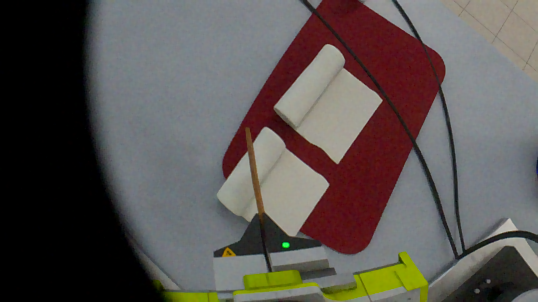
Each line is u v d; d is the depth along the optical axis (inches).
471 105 19.83
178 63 12.39
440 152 17.93
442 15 21.01
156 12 12.23
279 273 5.69
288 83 15.11
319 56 15.28
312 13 16.88
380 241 14.71
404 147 16.94
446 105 18.90
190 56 12.86
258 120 13.77
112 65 9.98
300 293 5.46
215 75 13.36
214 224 10.97
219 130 12.69
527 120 21.33
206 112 12.58
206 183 11.48
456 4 66.82
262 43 15.15
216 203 11.42
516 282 16.01
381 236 14.83
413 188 16.53
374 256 14.27
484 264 16.23
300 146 14.42
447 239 16.31
